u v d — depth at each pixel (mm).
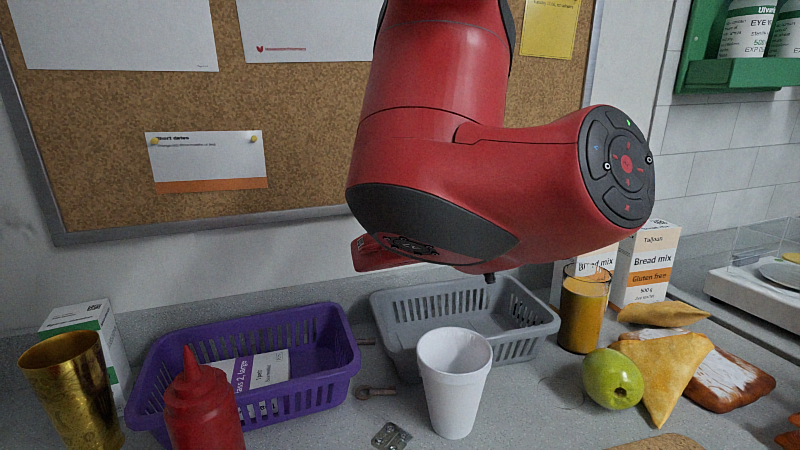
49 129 486
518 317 706
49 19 452
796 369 572
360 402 529
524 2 617
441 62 221
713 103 810
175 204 557
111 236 540
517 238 233
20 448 470
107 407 446
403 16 232
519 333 547
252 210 592
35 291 548
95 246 553
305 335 676
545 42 647
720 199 912
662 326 641
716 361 556
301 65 549
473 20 226
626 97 747
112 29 472
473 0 215
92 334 450
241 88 535
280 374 539
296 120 570
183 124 528
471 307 710
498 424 490
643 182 210
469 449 457
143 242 570
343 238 664
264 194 590
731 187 910
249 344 600
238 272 627
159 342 543
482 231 221
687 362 516
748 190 932
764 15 670
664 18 717
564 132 201
